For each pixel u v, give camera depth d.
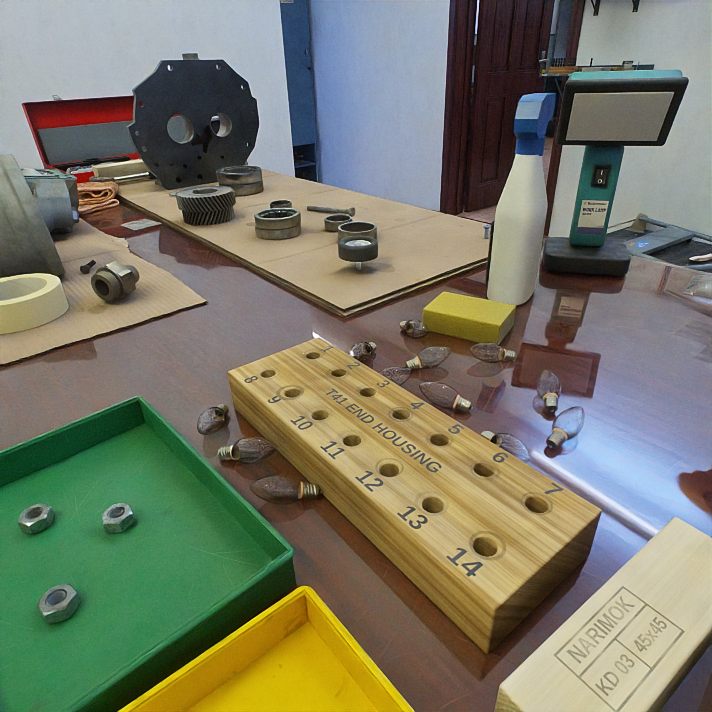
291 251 0.868
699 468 0.405
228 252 0.889
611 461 0.415
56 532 0.365
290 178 1.423
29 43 2.128
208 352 0.595
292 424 0.402
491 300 0.687
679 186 2.613
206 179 1.391
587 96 0.642
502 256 0.648
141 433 0.461
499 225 0.635
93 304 0.718
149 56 2.428
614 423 0.457
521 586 0.274
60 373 0.564
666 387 0.503
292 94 4.331
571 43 2.750
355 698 0.264
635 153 2.716
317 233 0.955
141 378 0.549
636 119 0.652
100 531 0.365
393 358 0.569
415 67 3.597
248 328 0.645
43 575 0.334
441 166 3.724
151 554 0.346
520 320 0.641
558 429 0.429
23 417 0.494
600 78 0.636
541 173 0.624
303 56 4.272
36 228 0.716
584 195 0.752
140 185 1.405
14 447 0.404
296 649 0.287
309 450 0.383
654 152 2.646
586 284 0.734
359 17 3.826
